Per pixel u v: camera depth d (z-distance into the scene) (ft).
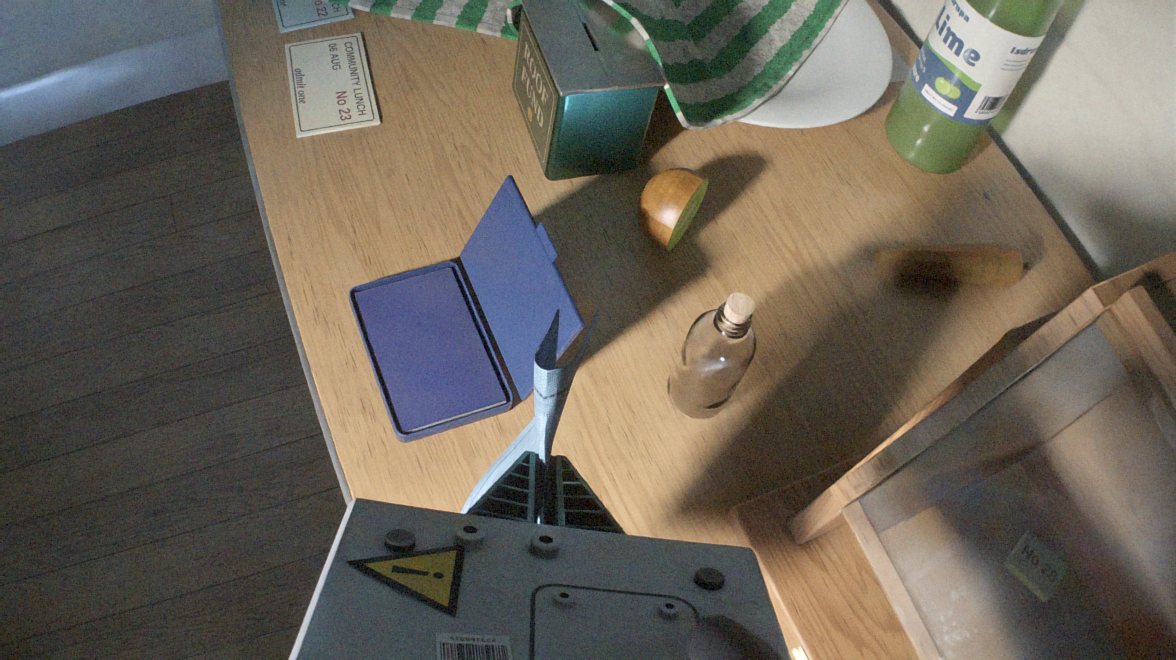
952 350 2.055
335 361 1.801
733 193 2.198
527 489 0.825
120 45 4.684
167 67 4.932
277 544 3.840
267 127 2.095
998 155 2.457
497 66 2.311
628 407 1.850
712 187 2.197
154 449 3.960
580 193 2.123
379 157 2.093
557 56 1.932
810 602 1.630
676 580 0.588
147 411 4.051
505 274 1.789
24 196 4.567
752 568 0.616
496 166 2.129
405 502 1.672
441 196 2.059
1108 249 2.308
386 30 2.330
